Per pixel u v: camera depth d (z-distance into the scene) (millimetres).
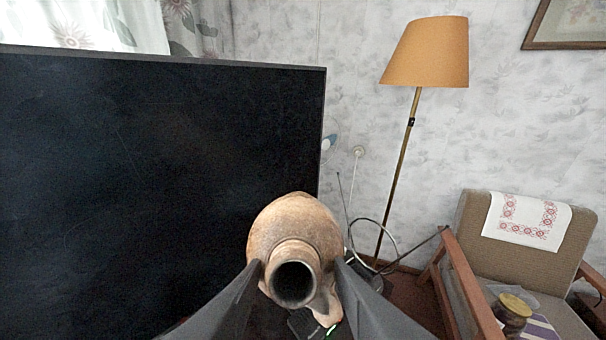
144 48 690
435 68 704
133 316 391
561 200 1036
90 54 243
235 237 486
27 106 227
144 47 689
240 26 1223
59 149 254
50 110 238
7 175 235
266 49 1226
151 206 344
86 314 337
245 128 405
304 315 538
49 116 239
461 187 1170
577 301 1144
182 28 810
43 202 261
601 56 804
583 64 828
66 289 308
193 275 447
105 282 339
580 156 944
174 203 367
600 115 870
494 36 881
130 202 322
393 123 1155
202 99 338
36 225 264
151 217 350
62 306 312
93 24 535
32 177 247
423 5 917
